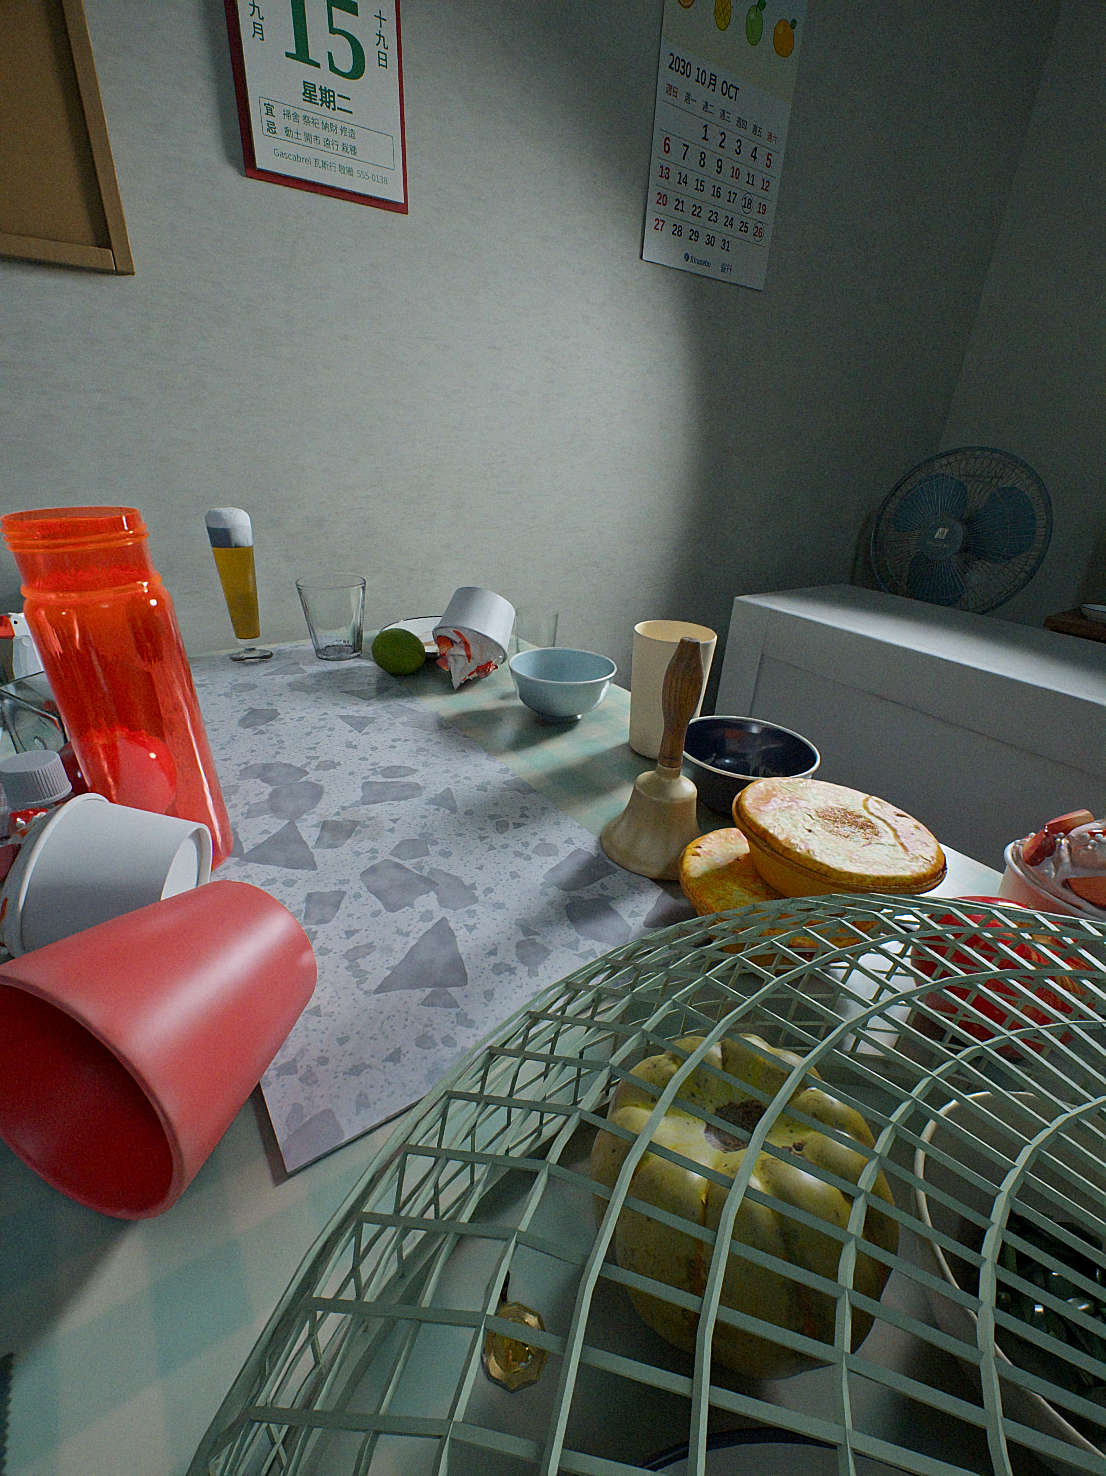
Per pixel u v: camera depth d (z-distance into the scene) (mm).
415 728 631
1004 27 1235
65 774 384
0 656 717
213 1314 211
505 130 805
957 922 310
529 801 514
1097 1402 177
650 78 883
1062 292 1412
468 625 710
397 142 734
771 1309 161
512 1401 195
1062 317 1422
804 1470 161
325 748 583
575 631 1201
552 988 190
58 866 296
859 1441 74
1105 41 1266
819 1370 205
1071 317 1409
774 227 1104
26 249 595
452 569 1003
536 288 907
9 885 290
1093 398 1411
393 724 637
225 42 629
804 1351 83
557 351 963
